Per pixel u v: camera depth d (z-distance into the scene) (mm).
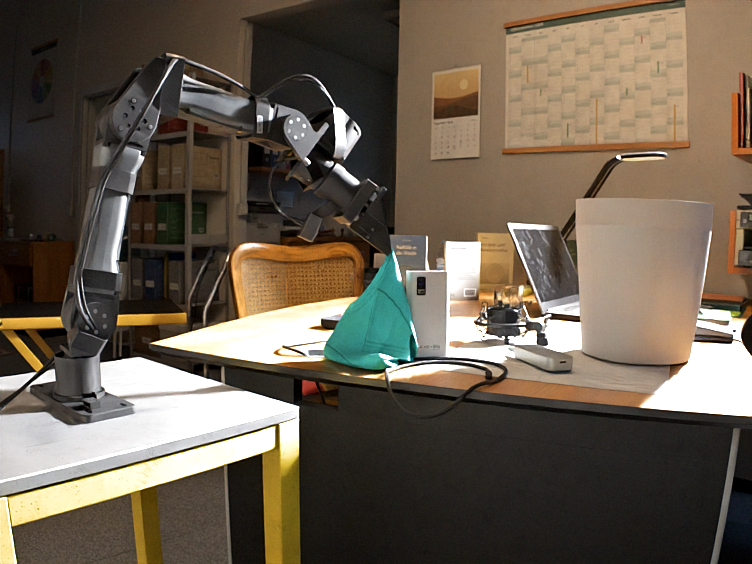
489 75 2899
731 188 2168
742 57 2088
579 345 1214
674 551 859
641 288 1003
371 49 5671
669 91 2303
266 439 788
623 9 2401
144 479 650
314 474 1113
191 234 3763
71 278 764
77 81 4928
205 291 4009
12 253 4896
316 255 2353
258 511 1176
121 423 718
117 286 787
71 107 4991
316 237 4817
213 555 1742
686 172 2288
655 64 2332
